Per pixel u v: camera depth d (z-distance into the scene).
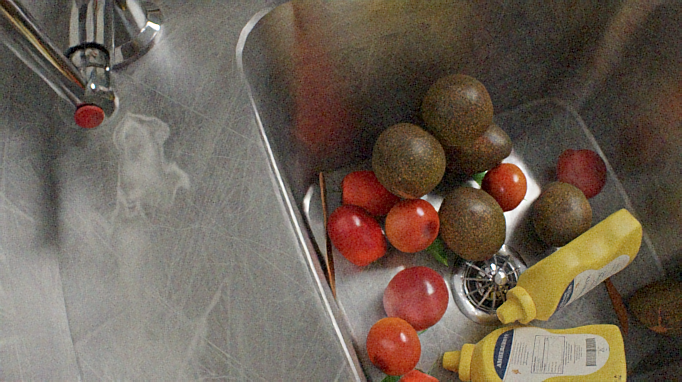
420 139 0.360
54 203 0.184
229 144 0.198
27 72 0.184
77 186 0.188
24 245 0.146
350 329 0.421
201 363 0.158
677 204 0.395
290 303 0.169
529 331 0.374
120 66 0.218
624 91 0.431
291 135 0.370
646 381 0.345
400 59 0.345
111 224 0.181
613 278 0.440
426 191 0.385
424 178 0.364
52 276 0.162
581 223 0.387
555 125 0.525
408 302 0.372
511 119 0.526
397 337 0.346
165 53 0.222
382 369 0.352
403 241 0.398
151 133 0.200
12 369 0.108
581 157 0.441
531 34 0.381
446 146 0.446
